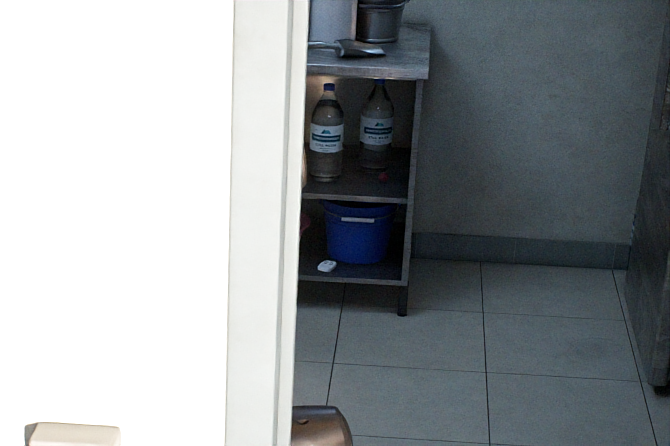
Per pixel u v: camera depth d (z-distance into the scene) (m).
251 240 1.248
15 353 1.304
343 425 3.248
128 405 1.319
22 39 1.179
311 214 4.880
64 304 1.279
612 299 4.666
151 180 1.224
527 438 3.845
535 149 4.730
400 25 4.547
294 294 1.313
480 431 3.871
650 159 4.280
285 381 1.352
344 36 4.233
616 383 4.143
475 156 4.754
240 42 1.174
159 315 1.278
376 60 4.173
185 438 1.330
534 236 4.860
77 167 1.223
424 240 4.884
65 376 1.310
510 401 4.026
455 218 4.852
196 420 1.321
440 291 4.678
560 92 4.644
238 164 1.219
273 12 1.162
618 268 4.881
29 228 1.250
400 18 4.338
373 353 4.265
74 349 1.298
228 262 1.260
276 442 1.381
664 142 4.067
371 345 4.312
